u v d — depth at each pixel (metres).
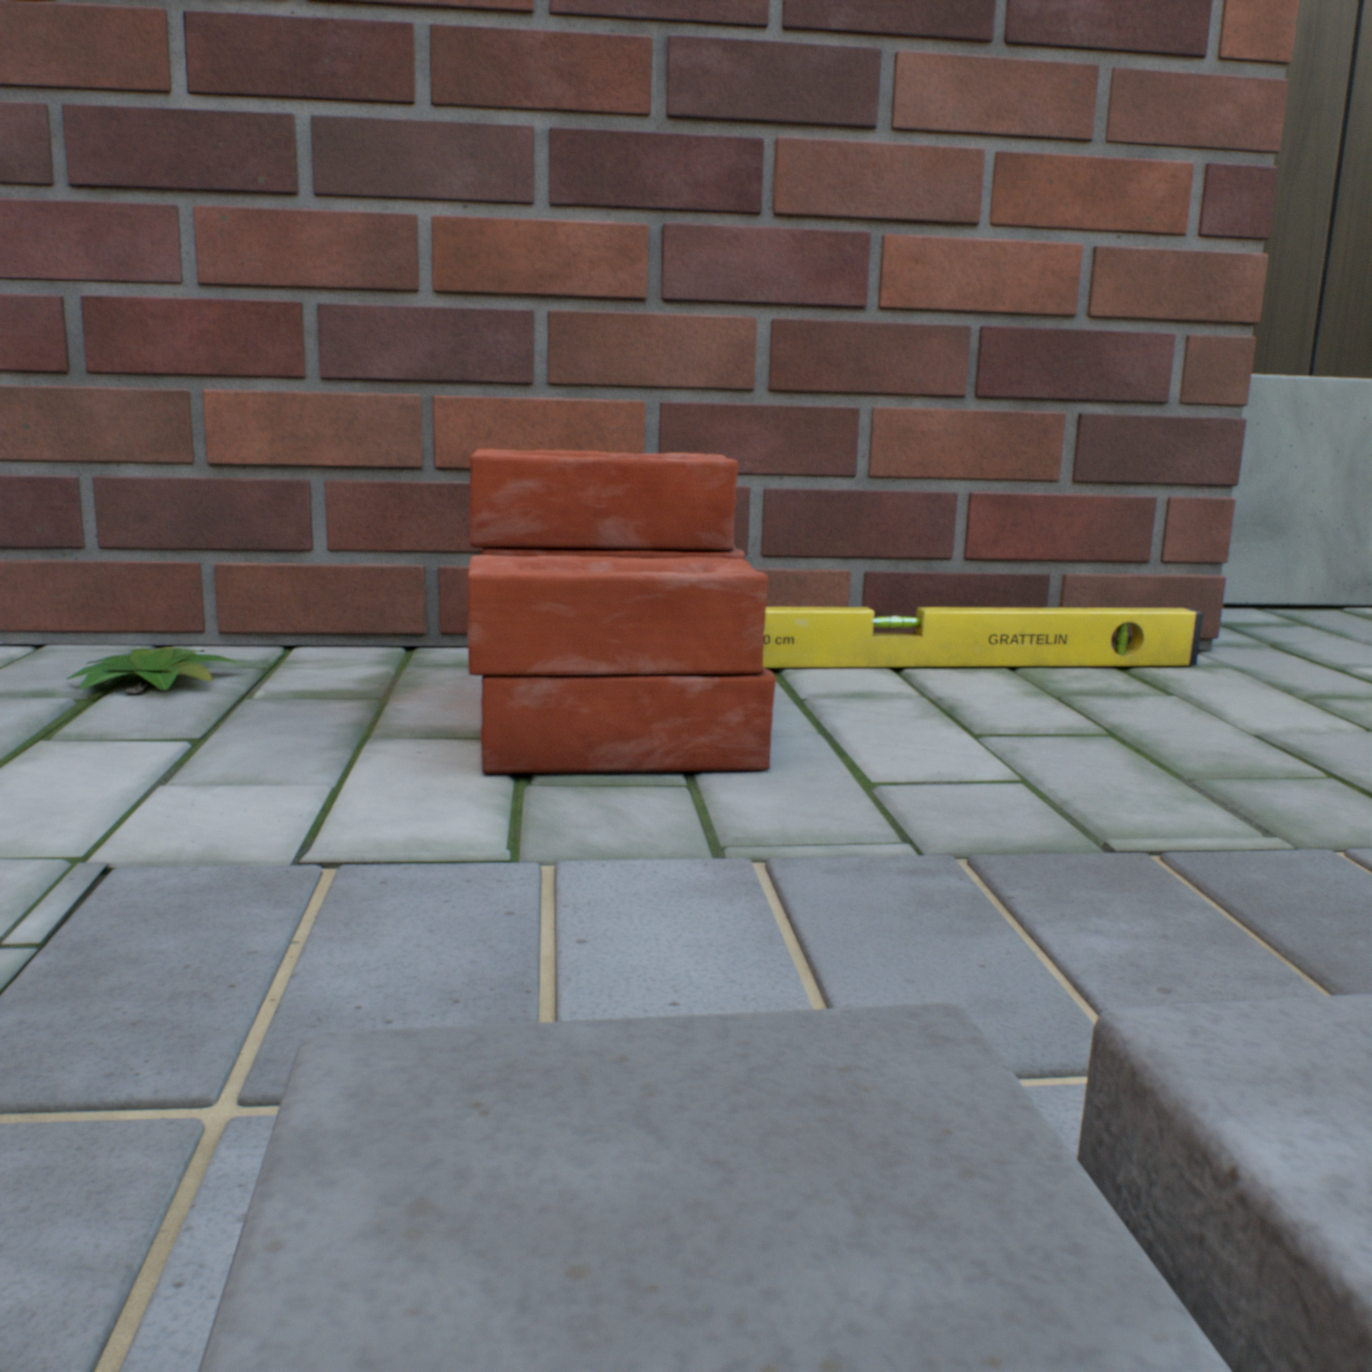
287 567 1.114
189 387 1.073
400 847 0.662
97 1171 0.383
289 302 1.062
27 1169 0.382
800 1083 0.172
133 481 1.083
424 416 1.101
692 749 0.793
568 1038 0.182
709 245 1.087
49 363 1.051
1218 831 0.721
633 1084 0.171
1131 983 0.527
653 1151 0.156
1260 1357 0.152
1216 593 1.221
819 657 1.106
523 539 0.862
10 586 1.094
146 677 0.949
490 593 0.751
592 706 0.778
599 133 1.056
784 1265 0.136
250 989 0.500
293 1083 0.169
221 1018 0.477
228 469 1.094
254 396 1.075
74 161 1.015
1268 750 0.892
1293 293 1.436
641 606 0.767
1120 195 1.118
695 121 1.066
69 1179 0.378
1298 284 1.435
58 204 1.024
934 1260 0.137
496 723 0.773
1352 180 1.414
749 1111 0.165
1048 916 0.593
